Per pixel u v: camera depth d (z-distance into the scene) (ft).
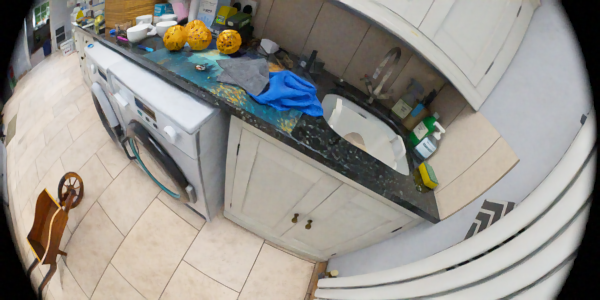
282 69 2.092
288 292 2.686
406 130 2.488
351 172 1.304
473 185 1.083
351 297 1.467
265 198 2.281
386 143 2.345
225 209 3.107
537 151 0.396
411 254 1.470
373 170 1.407
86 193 1.793
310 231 2.525
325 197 1.792
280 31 2.552
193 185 1.953
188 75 1.325
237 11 2.346
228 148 1.813
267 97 1.385
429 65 2.077
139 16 1.683
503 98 0.892
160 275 1.909
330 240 2.548
